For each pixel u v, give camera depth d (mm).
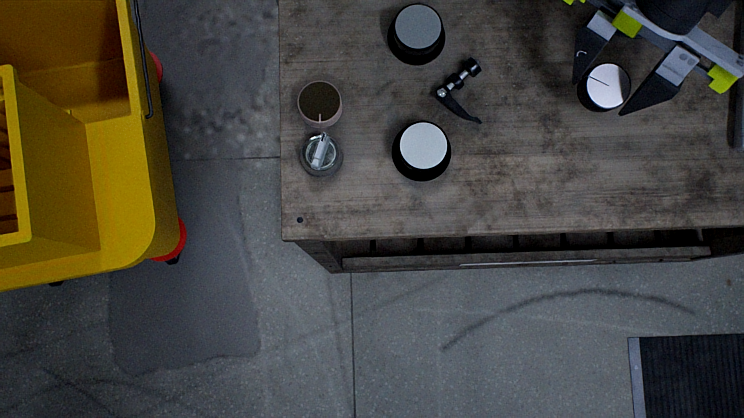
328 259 1001
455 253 1363
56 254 1001
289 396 1378
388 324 1400
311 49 698
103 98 1378
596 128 687
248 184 1443
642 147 684
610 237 1430
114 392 1377
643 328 1402
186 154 1452
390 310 1405
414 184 677
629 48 700
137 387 1379
